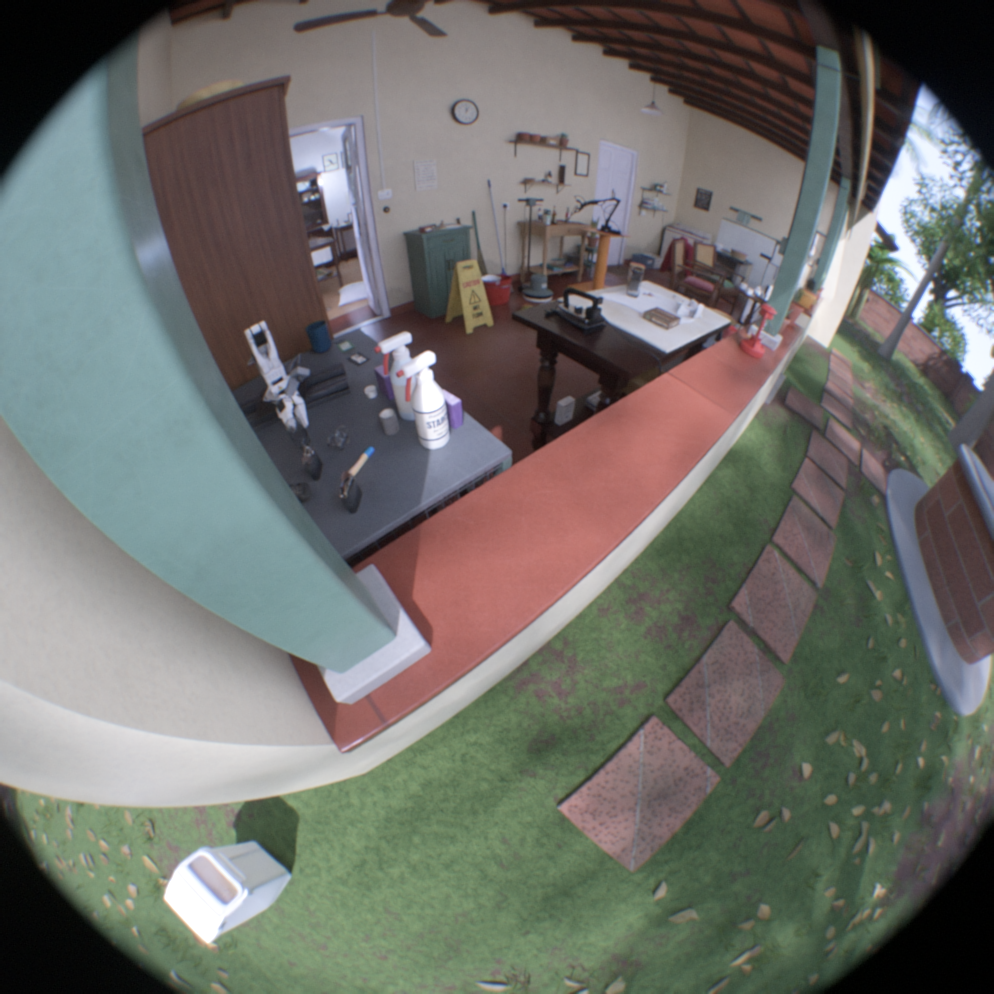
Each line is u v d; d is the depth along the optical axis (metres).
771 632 1.163
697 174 3.524
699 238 4.098
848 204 1.750
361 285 3.482
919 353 5.284
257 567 0.212
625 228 4.143
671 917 0.455
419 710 0.600
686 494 1.354
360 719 0.435
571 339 1.116
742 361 1.142
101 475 0.092
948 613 0.822
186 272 0.591
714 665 1.112
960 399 3.795
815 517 1.541
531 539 0.641
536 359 2.477
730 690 1.037
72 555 0.118
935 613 0.926
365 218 2.230
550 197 3.053
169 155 0.273
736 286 2.857
